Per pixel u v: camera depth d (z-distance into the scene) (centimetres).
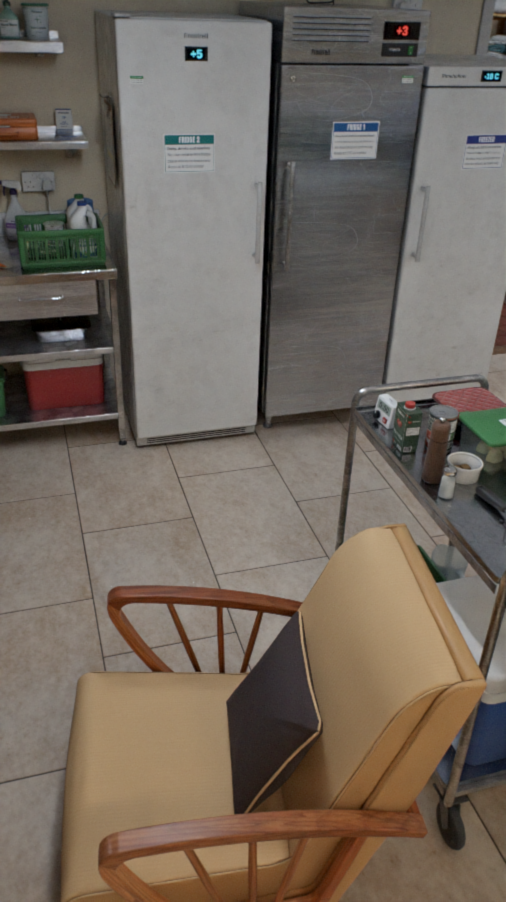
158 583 293.8
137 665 258.6
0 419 361.1
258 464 368.7
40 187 358.5
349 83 311.9
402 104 322.5
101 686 202.1
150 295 334.3
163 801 173.8
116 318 345.7
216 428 378.9
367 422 219.2
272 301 351.5
